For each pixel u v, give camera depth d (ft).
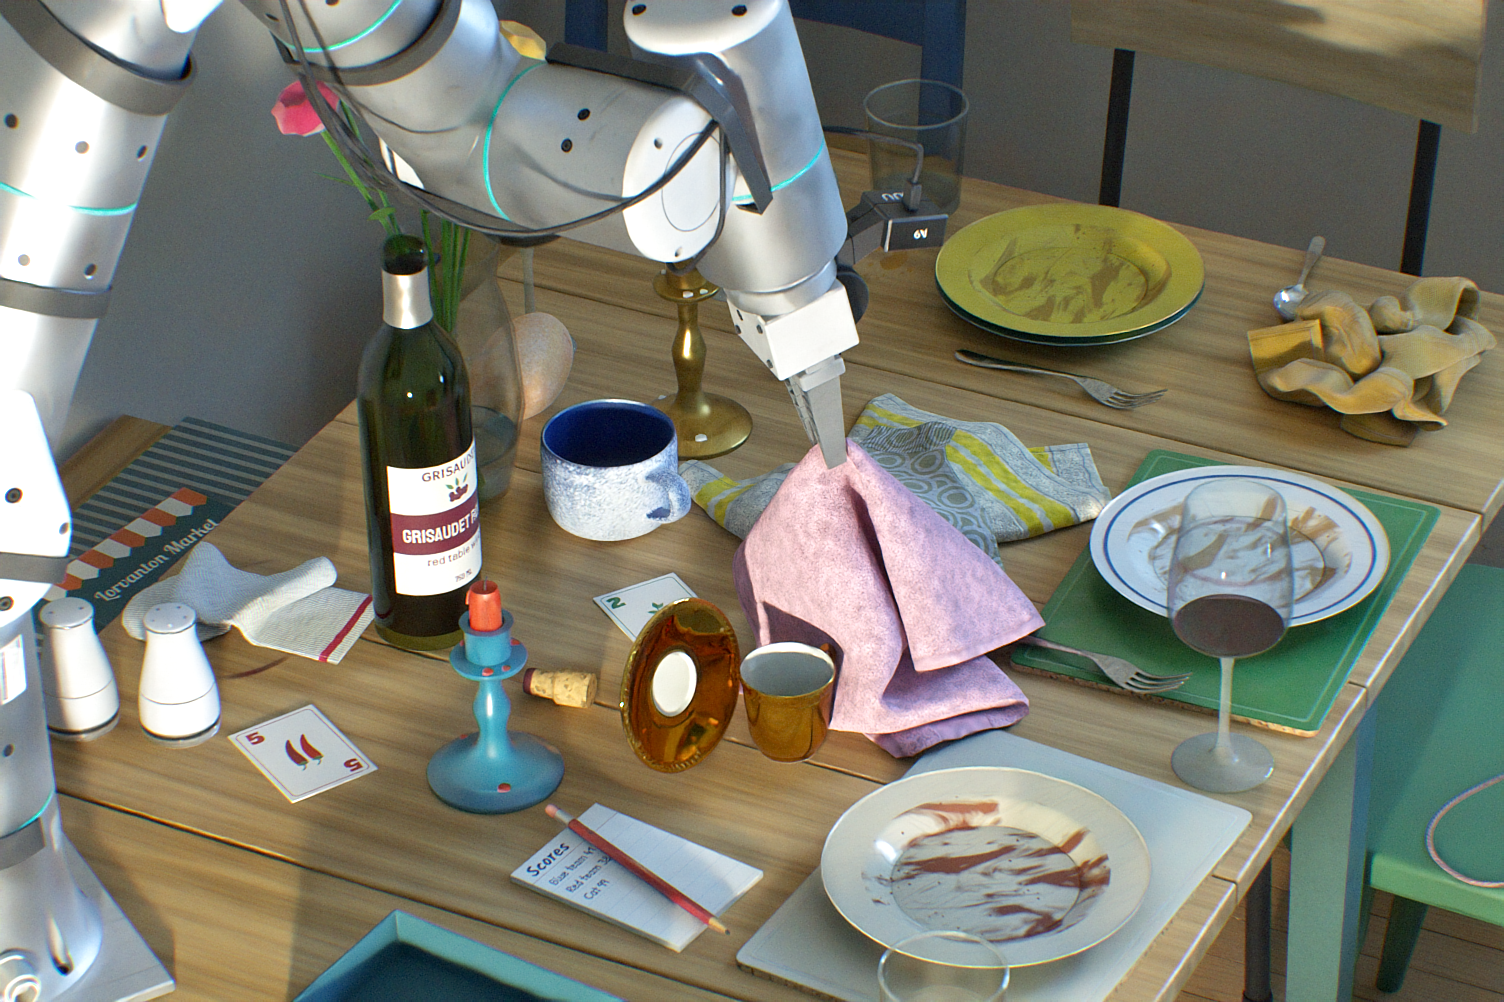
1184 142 13.952
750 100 8.681
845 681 9.498
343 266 13.637
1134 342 10.925
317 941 8.996
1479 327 10.757
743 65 8.633
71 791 9.441
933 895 9.016
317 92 8.178
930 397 10.721
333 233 13.533
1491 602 11.659
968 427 10.424
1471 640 11.514
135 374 12.684
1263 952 12.467
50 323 7.869
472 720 9.630
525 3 14.318
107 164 7.769
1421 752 11.106
